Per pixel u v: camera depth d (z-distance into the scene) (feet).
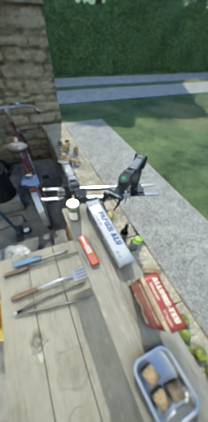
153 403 1.122
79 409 1.836
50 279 2.704
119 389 1.946
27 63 5.717
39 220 6.448
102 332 2.286
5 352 2.112
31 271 2.774
